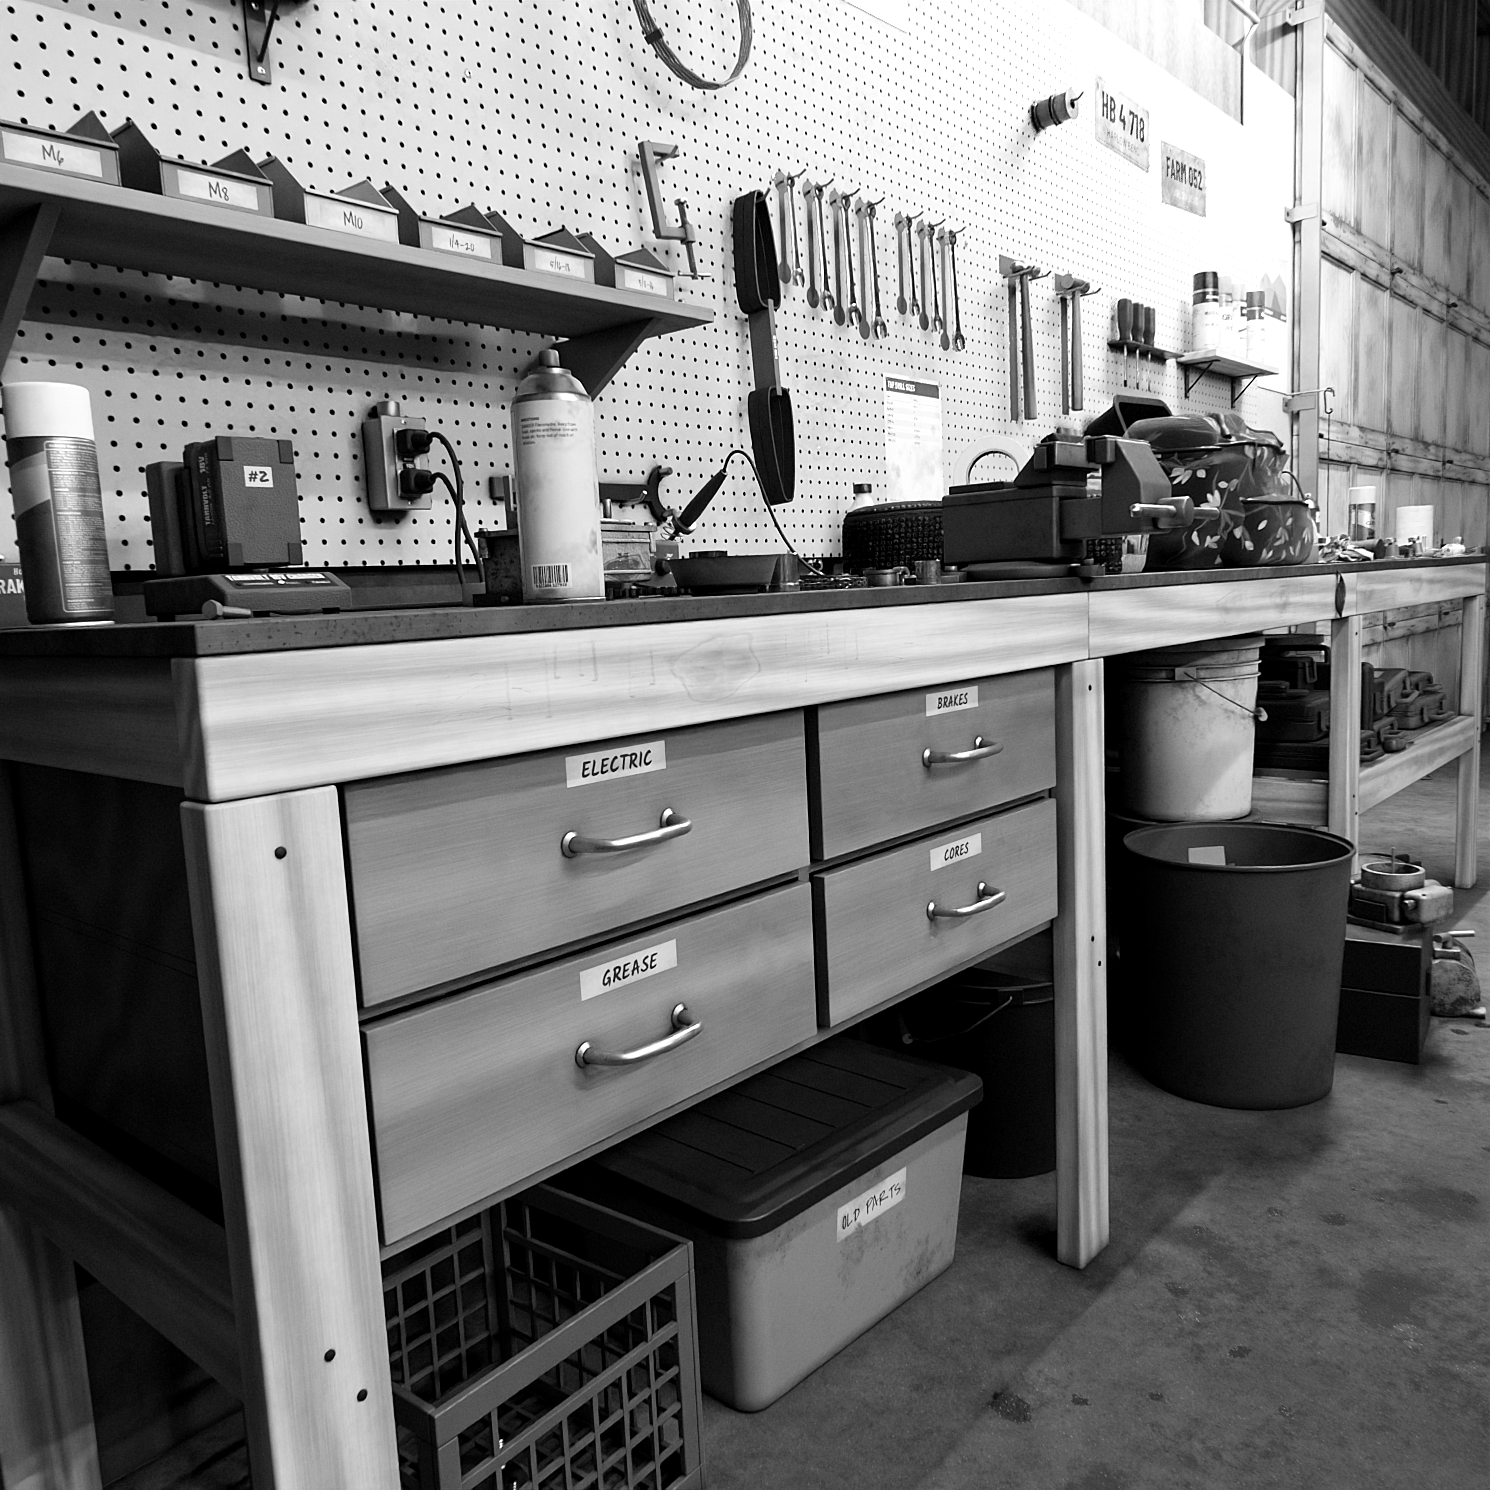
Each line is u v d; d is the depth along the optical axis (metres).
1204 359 3.259
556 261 1.406
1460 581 3.205
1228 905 2.082
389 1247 0.881
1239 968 2.095
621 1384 1.194
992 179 2.533
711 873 1.095
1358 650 2.527
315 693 0.775
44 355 1.211
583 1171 1.501
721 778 1.098
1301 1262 1.668
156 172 1.076
